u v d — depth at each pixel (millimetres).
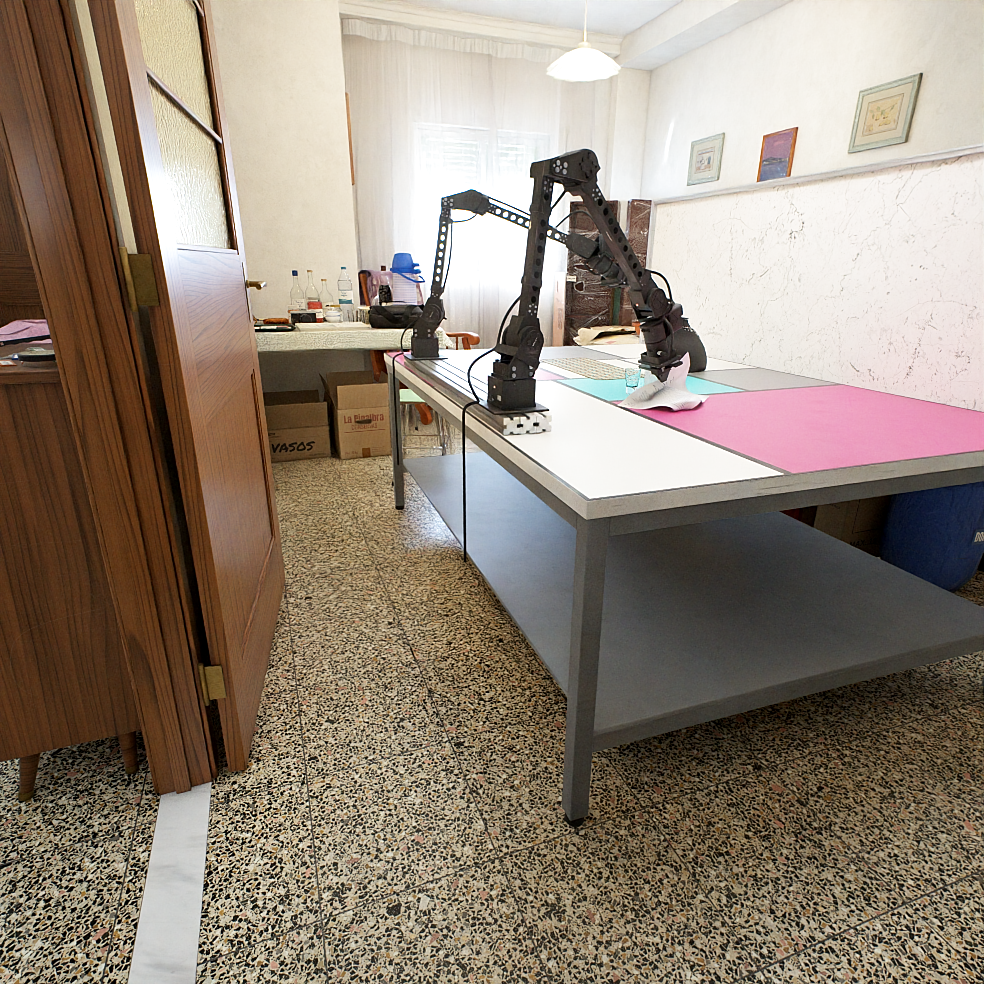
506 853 1216
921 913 1125
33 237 969
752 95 4186
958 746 1509
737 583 1770
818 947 1065
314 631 1935
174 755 1316
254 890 1146
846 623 1580
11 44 889
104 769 1414
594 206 1446
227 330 1521
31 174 946
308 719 1564
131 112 963
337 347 3262
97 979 1013
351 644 1870
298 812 1303
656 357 1692
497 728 1537
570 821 1273
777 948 1061
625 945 1060
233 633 1354
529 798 1339
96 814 1302
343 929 1080
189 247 1230
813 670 1394
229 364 1513
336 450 3775
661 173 5146
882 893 1157
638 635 1515
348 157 3722
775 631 1540
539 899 1131
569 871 1183
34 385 1092
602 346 2975
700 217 2612
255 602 1651
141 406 1093
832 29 3609
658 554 1942
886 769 1435
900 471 1244
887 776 1416
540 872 1180
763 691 1338
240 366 1656
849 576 1819
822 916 1114
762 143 4122
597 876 1174
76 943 1064
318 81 3552
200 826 1272
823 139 3725
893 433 1443
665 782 1385
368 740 1496
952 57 3050
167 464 1275
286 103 3531
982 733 1553
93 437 1083
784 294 2235
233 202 1744
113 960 1038
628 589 1729
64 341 1024
